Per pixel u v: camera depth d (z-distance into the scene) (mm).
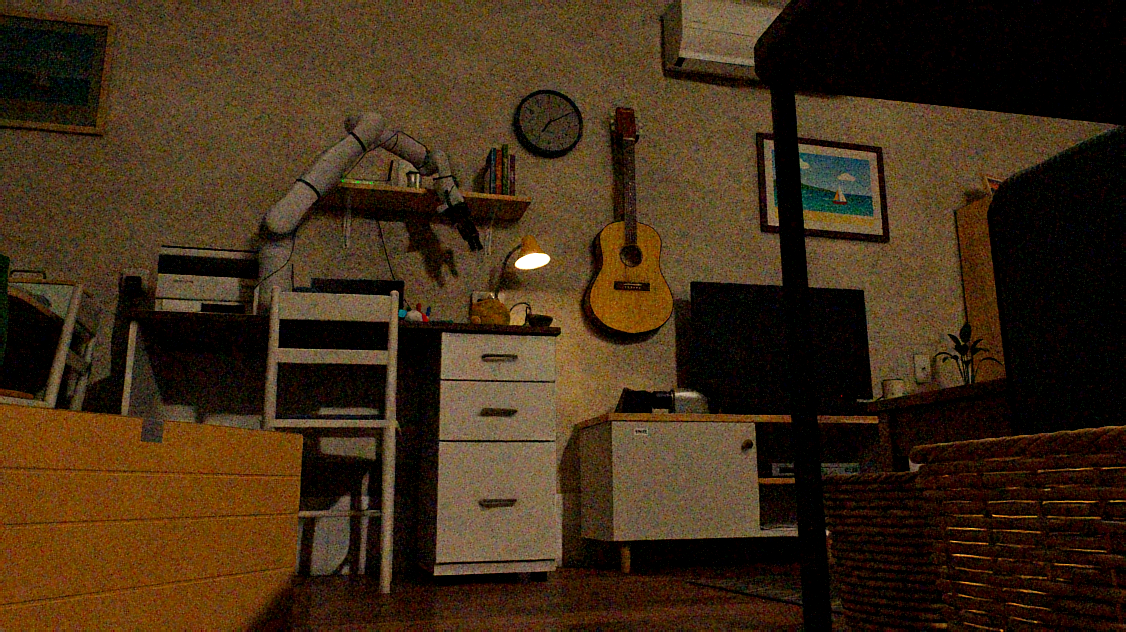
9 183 2922
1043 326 954
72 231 2944
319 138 3249
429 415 2824
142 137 3074
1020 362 983
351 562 2952
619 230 3399
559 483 3216
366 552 2972
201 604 826
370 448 3000
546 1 3644
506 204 3216
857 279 3769
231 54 3226
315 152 3233
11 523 647
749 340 3367
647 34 3746
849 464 3143
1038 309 962
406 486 3063
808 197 3777
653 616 1797
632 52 3705
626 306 3338
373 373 3058
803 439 605
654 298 3377
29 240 2901
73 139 3009
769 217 3700
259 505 916
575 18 3664
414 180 3121
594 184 3521
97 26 3100
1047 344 947
